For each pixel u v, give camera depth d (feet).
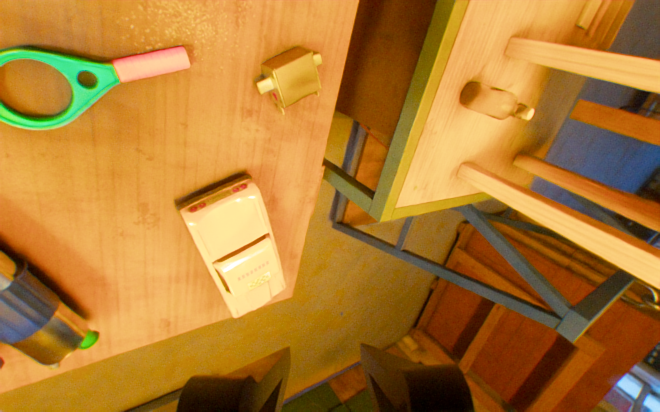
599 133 11.752
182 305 1.553
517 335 8.595
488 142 2.117
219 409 0.345
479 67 1.685
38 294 1.018
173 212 1.297
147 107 1.068
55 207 1.058
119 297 1.345
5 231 1.014
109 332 1.399
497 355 9.047
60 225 1.092
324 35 1.295
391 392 0.411
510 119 2.134
